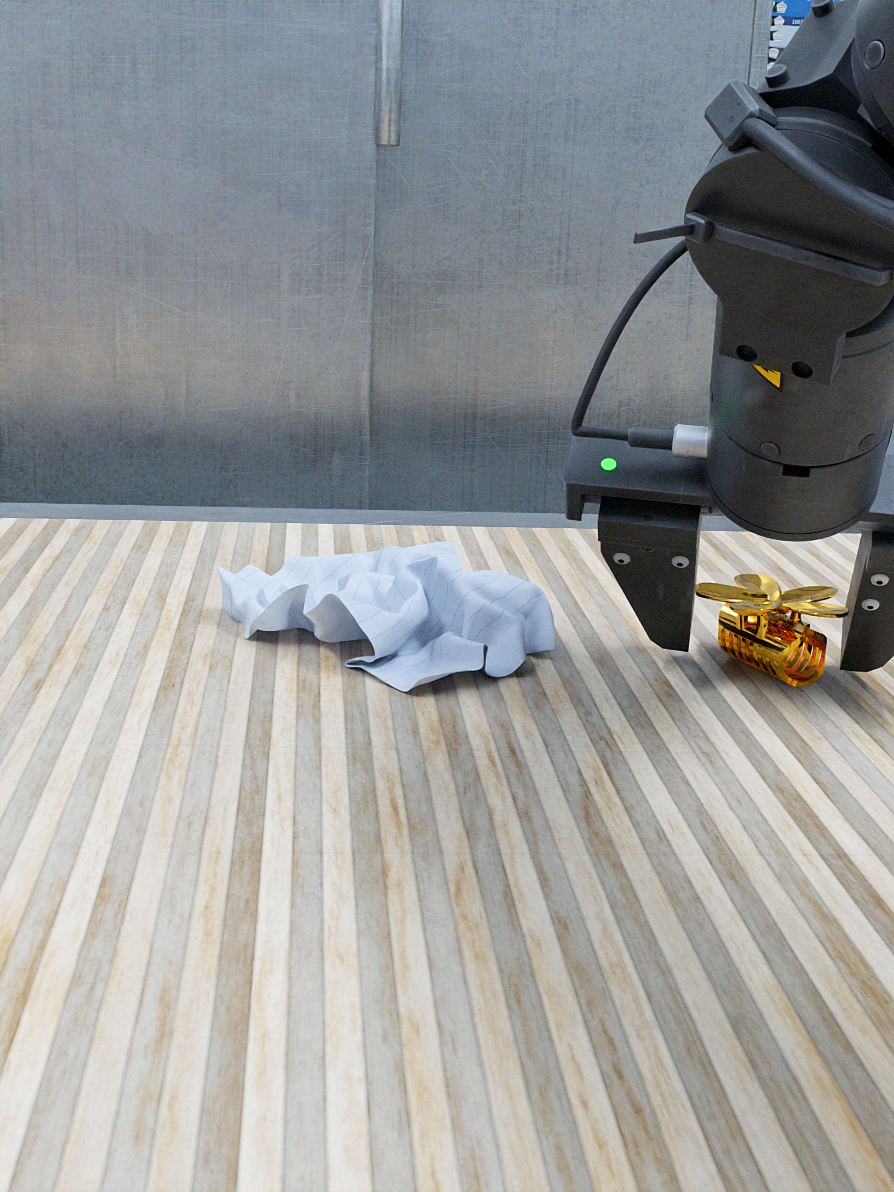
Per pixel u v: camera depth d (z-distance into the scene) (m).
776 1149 0.280
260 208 0.917
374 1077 0.297
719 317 0.427
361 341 0.946
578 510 0.506
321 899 0.369
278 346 0.941
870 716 0.516
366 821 0.415
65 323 0.923
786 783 0.455
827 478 0.447
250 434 0.954
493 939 0.353
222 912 0.361
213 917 0.358
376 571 0.624
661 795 0.442
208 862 0.387
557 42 0.949
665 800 0.438
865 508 0.473
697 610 0.638
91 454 0.947
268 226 0.920
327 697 0.513
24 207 0.901
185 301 0.927
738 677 0.552
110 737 0.469
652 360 1.013
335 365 0.948
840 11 0.371
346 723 0.489
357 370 0.951
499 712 0.505
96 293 0.920
